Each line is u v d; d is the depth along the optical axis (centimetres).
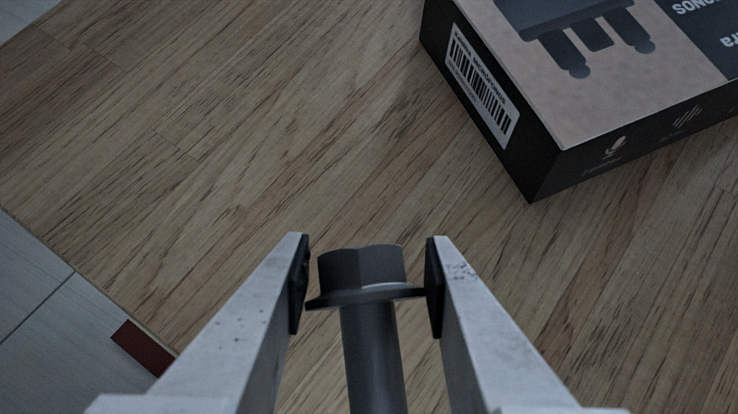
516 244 32.4
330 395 28.3
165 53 37.8
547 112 29.2
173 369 10.1
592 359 29.6
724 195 34.4
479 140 35.5
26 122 35.0
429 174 34.3
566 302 30.9
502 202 33.6
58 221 32.1
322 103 36.4
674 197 34.2
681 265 32.2
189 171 33.8
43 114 35.3
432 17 35.9
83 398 85.5
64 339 89.3
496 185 34.1
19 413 84.2
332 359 29.1
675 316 30.8
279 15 39.7
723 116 35.8
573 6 32.7
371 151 34.9
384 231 32.5
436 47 37.0
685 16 32.6
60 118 35.2
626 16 32.5
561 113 29.2
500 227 32.9
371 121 35.9
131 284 30.6
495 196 33.8
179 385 9.6
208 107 36.0
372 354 15.6
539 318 30.5
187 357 10.5
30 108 35.5
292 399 28.2
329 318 30.1
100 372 87.3
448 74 36.9
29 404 84.8
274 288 13.5
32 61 37.2
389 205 33.3
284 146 34.8
